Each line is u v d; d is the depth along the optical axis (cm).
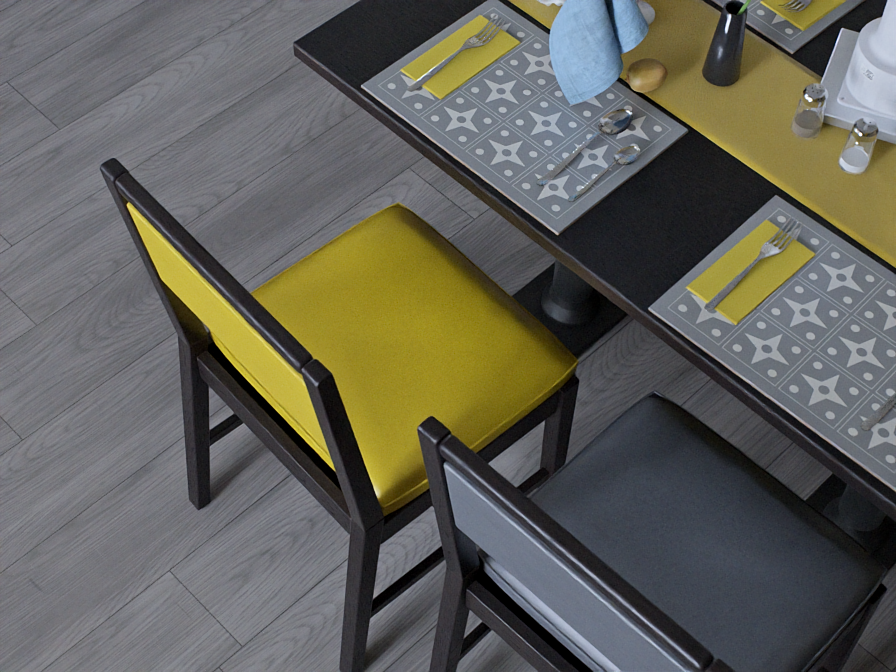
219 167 305.2
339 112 315.1
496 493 162.9
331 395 174.7
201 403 236.4
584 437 268.8
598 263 196.1
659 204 202.4
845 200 203.3
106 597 248.4
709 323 190.1
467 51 217.9
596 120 210.7
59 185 301.4
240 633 245.1
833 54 217.4
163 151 307.5
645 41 220.9
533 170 204.8
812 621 198.3
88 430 267.5
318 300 227.6
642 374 277.2
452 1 225.3
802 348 188.1
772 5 225.2
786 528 206.0
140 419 269.1
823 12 224.5
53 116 312.6
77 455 264.4
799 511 208.1
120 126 311.3
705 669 151.9
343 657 237.2
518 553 172.9
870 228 200.5
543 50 218.8
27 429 267.3
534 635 201.4
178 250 183.4
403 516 213.7
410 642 244.8
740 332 189.4
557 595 172.9
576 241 198.2
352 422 214.8
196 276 186.5
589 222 200.2
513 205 201.7
